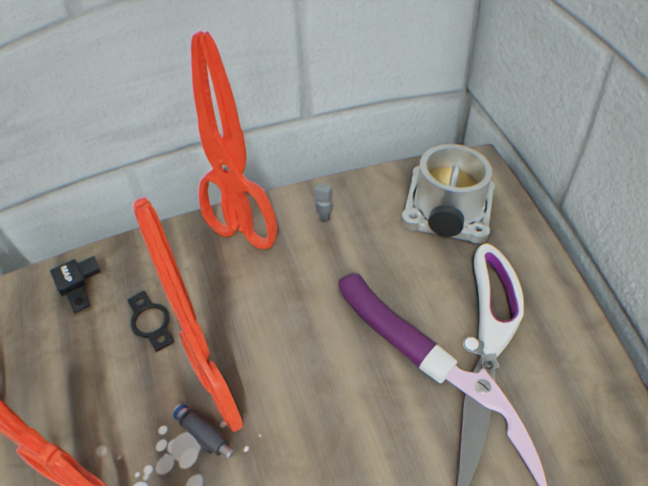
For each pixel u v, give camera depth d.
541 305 0.517
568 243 0.567
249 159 0.648
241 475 0.464
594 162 0.474
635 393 0.485
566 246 0.573
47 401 0.491
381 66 0.575
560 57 0.446
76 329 0.517
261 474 0.464
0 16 0.362
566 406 0.481
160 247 0.296
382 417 0.480
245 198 0.493
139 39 0.460
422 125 0.673
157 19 0.446
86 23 0.420
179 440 0.476
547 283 0.526
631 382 0.488
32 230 0.626
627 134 0.414
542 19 0.437
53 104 0.490
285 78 0.559
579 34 0.402
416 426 0.476
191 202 0.679
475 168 0.530
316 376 0.494
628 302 0.505
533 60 0.487
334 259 0.537
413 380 0.491
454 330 0.508
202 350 0.388
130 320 0.518
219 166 0.459
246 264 0.537
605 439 0.470
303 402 0.486
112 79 0.491
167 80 0.516
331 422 0.479
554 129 0.510
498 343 0.481
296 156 0.665
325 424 0.478
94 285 0.534
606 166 0.460
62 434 0.480
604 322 0.510
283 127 0.622
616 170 0.449
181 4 0.439
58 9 0.390
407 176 0.575
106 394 0.492
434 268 0.532
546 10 0.423
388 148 0.695
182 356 0.503
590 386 0.487
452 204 0.515
